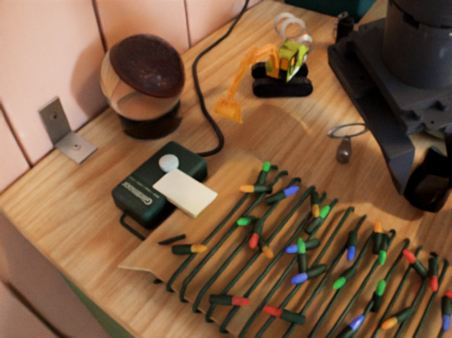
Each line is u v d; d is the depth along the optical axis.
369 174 0.356
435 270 0.257
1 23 0.286
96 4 0.361
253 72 0.436
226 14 0.537
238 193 0.323
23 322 0.432
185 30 0.483
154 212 0.312
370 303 0.248
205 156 0.363
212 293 0.268
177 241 0.295
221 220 0.306
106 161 0.374
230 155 0.375
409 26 0.214
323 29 0.523
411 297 0.259
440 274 0.260
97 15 0.370
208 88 0.441
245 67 0.340
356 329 0.237
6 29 0.293
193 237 0.297
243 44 0.499
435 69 0.230
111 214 0.334
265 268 0.268
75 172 0.366
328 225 0.301
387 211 0.329
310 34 0.479
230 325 0.252
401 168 0.275
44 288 0.465
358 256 0.272
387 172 0.357
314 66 0.465
